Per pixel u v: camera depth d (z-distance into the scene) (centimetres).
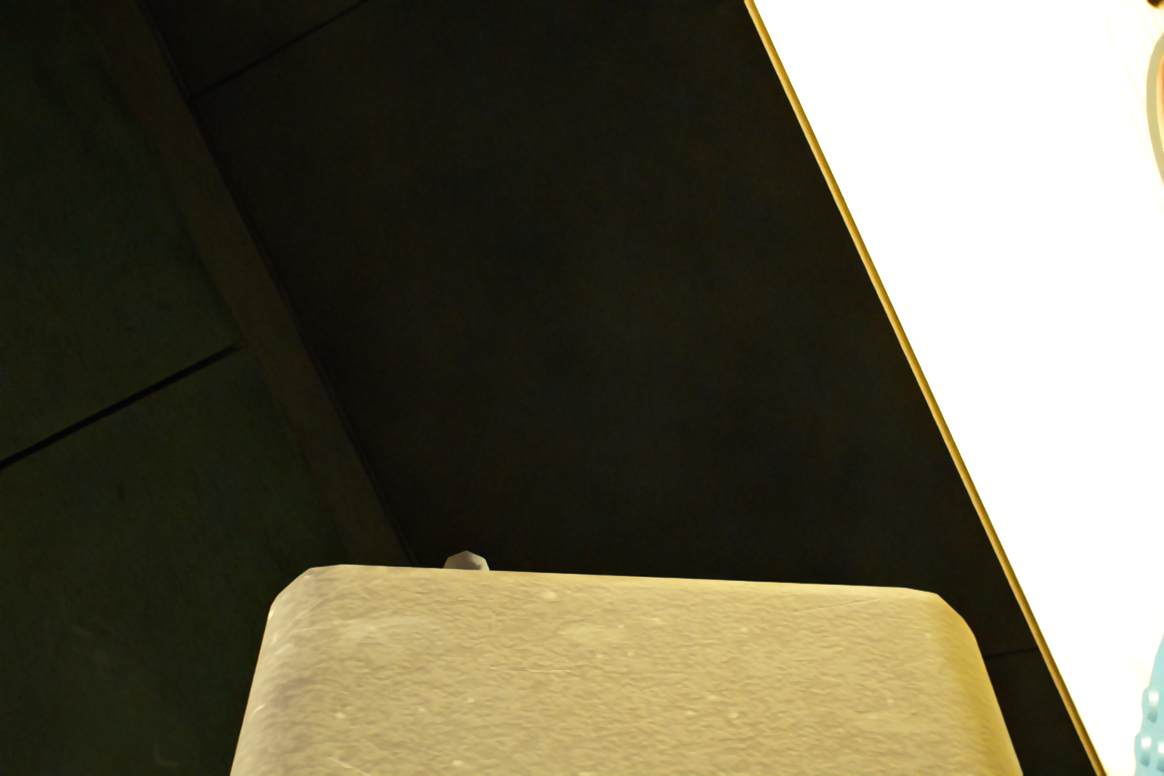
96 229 171.4
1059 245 55.3
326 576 10.1
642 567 175.7
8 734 156.9
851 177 58.3
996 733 9.3
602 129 161.5
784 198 153.8
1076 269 55.2
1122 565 57.7
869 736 9.1
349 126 177.3
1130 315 54.8
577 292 169.0
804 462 161.6
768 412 161.9
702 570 171.9
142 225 174.3
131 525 167.4
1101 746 60.3
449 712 9.1
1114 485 56.9
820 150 58.8
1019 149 55.0
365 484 191.6
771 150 153.0
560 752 8.9
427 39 168.7
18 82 169.8
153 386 185.8
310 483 179.4
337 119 177.9
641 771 8.8
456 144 170.9
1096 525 57.7
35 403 164.4
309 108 179.4
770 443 162.9
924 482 155.6
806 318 156.6
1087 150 53.8
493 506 183.7
